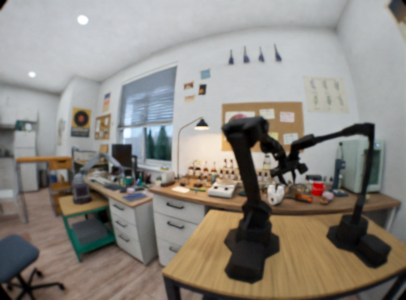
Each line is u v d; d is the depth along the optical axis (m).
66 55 1.295
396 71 0.280
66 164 1.609
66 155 1.949
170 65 1.723
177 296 0.278
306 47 1.045
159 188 1.007
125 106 2.122
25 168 1.536
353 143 0.690
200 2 0.950
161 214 0.975
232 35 1.371
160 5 0.950
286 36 1.123
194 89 1.555
